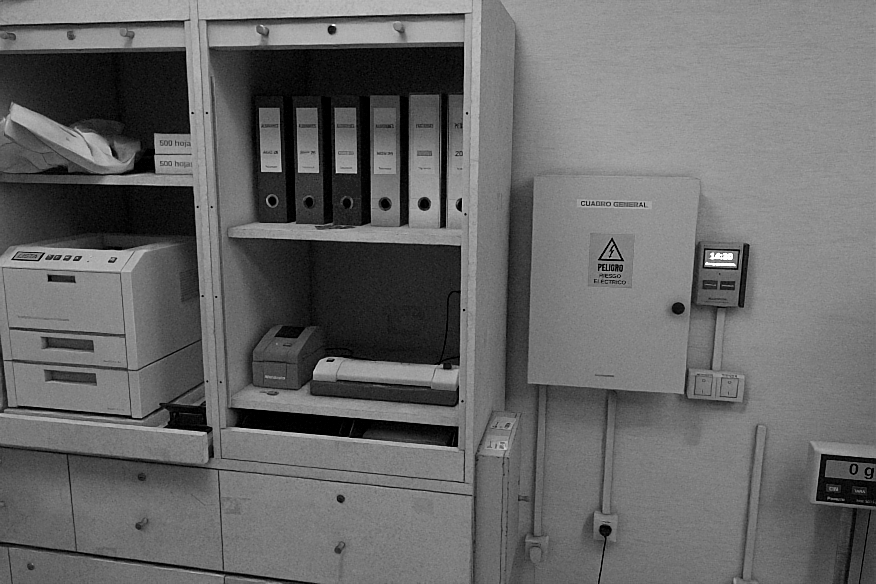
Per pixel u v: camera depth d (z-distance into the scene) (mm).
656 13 2022
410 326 2338
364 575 1796
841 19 1936
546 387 2273
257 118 1862
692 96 2044
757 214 2068
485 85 1590
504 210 2043
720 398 2148
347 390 1834
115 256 1816
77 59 2163
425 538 1743
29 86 1986
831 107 1980
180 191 2374
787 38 1969
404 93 2170
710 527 2267
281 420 1931
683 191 1972
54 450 1912
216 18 1605
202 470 1832
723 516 2252
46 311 1838
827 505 2183
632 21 2038
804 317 2095
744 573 2254
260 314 1992
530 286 2105
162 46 1656
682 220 1986
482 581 1768
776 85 1996
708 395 2161
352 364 1883
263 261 1995
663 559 2317
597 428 2279
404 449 1710
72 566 1971
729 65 2010
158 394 1910
